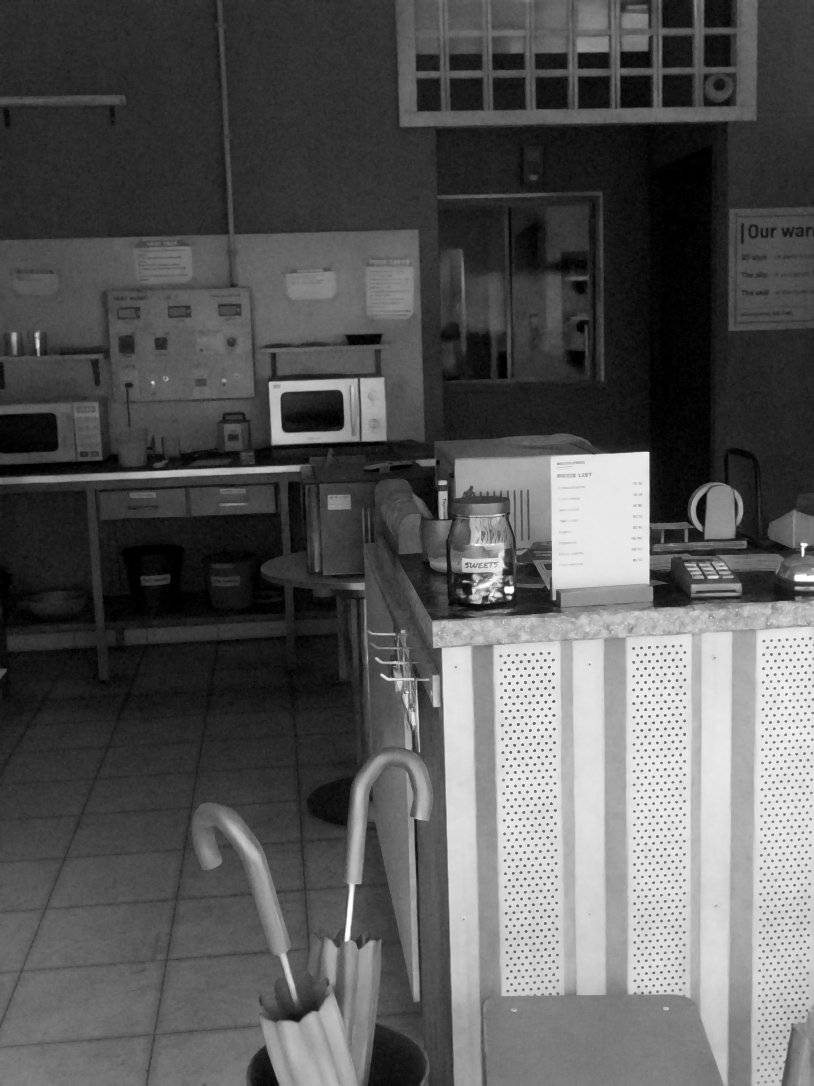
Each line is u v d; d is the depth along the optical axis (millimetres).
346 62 5674
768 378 6084
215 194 5707
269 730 4646
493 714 1923
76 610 5414
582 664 1960
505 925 2015
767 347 6060
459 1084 2049
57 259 5668
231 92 5646
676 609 1880
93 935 3109
